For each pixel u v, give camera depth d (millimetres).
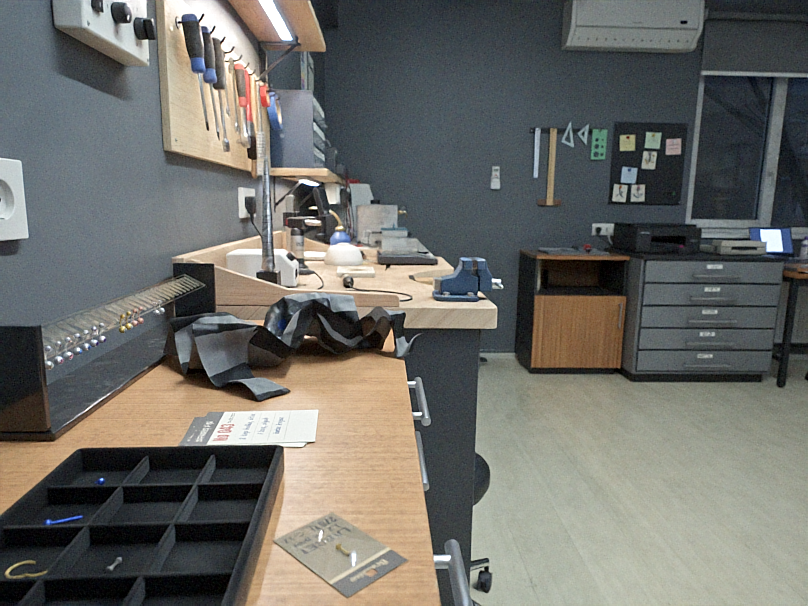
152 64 950
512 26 3769
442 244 4000
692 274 3452
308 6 1437
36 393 466
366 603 288
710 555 1819
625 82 3860
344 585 300
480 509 2073
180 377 652
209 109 1213
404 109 3833
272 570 312
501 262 4039
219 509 364
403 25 3741
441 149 3888
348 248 1676
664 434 2789
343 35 3737
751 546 1871
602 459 2501
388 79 3795
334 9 3400
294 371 682
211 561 311
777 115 4051
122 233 845
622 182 3963
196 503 371
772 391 3477
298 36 1696
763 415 3068
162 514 357
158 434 492
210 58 1087
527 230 4007
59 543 323
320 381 646
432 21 3744
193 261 985
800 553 1837
